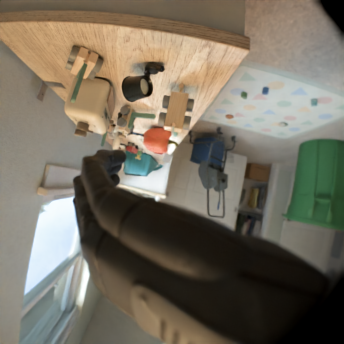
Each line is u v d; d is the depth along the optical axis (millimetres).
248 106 1403
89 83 320
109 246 62
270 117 1463
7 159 365
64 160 630
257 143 2215
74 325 1271
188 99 279
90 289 1615
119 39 219
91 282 1594
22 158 413
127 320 2153
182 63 238
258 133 1897
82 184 103
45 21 207
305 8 531
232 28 191
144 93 262
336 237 3649
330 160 1418
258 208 3259
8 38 251
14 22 213
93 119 323
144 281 52
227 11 195
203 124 2084
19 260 462
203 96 310
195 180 2945
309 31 616
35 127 436
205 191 2904
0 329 387
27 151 426
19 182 418
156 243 51
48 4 216
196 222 52
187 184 2965
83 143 765
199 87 286
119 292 62
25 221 468
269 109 1345
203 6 198
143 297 51
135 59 254
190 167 3014
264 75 994
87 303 1606
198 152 2202
